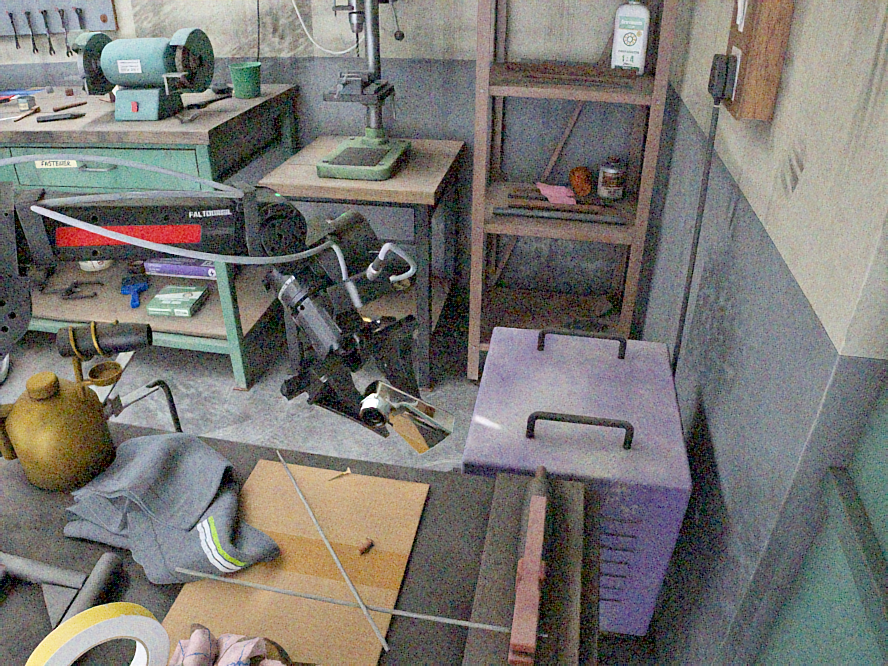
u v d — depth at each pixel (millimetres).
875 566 569
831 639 658
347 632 597
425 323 2065
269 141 2270
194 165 1804
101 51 1845
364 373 2275
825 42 705
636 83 1835
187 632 590
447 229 2389
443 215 2450
